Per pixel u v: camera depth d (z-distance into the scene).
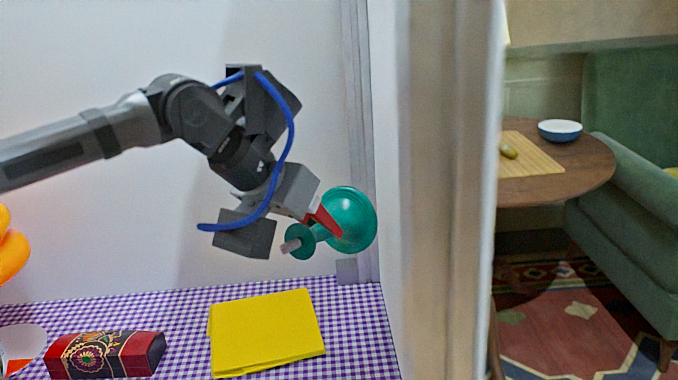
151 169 0.893
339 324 0.867
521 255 2.443
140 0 0.781
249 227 0.567
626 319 1.981
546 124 1.762
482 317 0.309
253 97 0.524
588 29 2.052
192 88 0.477
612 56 1.946
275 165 0.561
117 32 0.798
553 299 2.122
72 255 0.953
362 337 0.833
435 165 0.267
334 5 0.800
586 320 1.992
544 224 2.412
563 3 2.006
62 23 0.788
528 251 2.448
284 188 0.581
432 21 0.237
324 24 0.810
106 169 0.888
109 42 0.803
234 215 0.583
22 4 0.774
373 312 0.889
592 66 1.977
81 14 0.784
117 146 0.460
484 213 0.280
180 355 0.825
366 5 0.765
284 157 0.550
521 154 1.624
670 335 1.607
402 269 0.326
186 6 0.788
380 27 0.636
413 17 0.236
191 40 0.809
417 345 0.315
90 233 0.936
